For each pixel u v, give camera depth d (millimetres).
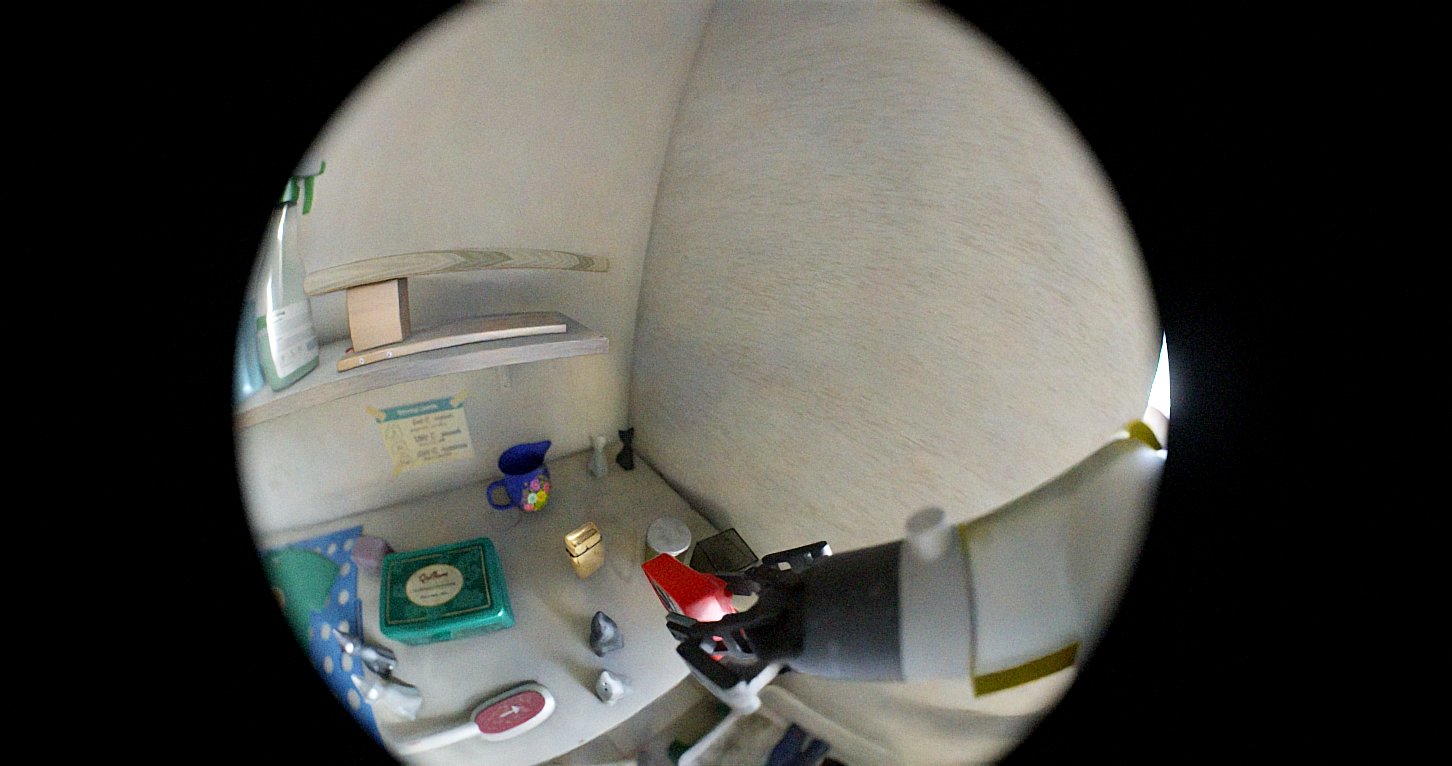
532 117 211
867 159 186
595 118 280
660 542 353
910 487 243
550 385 511
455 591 193
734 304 388
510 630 218
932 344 205
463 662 139
